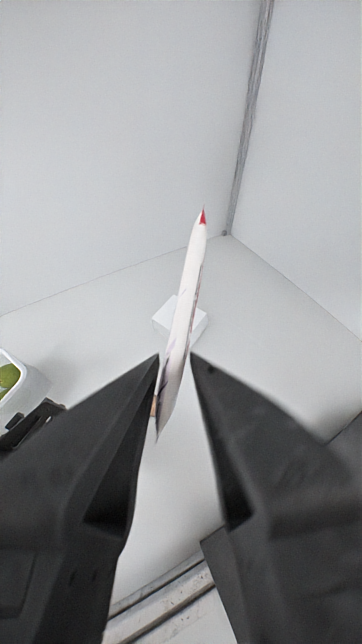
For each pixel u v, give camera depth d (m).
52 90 0.240
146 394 0.076
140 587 0.198
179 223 0.552
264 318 0.435
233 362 0.374
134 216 0.468
